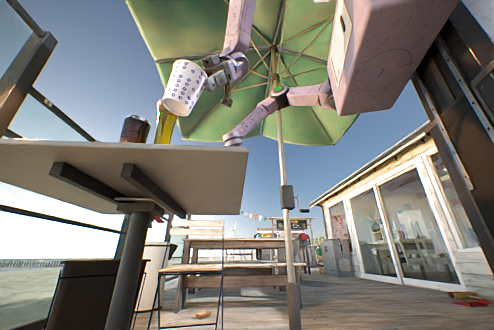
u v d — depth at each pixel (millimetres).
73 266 887
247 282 2254
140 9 1392
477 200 394
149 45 1697
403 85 545
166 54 1861
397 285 3617
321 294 2860
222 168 485
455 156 431
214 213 993
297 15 1732
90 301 893
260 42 2070
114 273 975
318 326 1572
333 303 2320
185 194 685
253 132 3003
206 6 1560
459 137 421
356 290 3149
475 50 377
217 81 443
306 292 3020
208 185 601
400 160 3755
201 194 687
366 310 2013
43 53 1177
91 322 876
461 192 430
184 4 1476
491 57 357
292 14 1738
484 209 381
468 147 402
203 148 405
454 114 428
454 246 2799
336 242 5348
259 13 1707
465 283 2655
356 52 458
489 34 367
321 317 1799
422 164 3310
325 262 5709
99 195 570
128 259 593
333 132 2873
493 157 355
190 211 944
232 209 912
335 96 672
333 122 2689
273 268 3518
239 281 2251
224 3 1611
